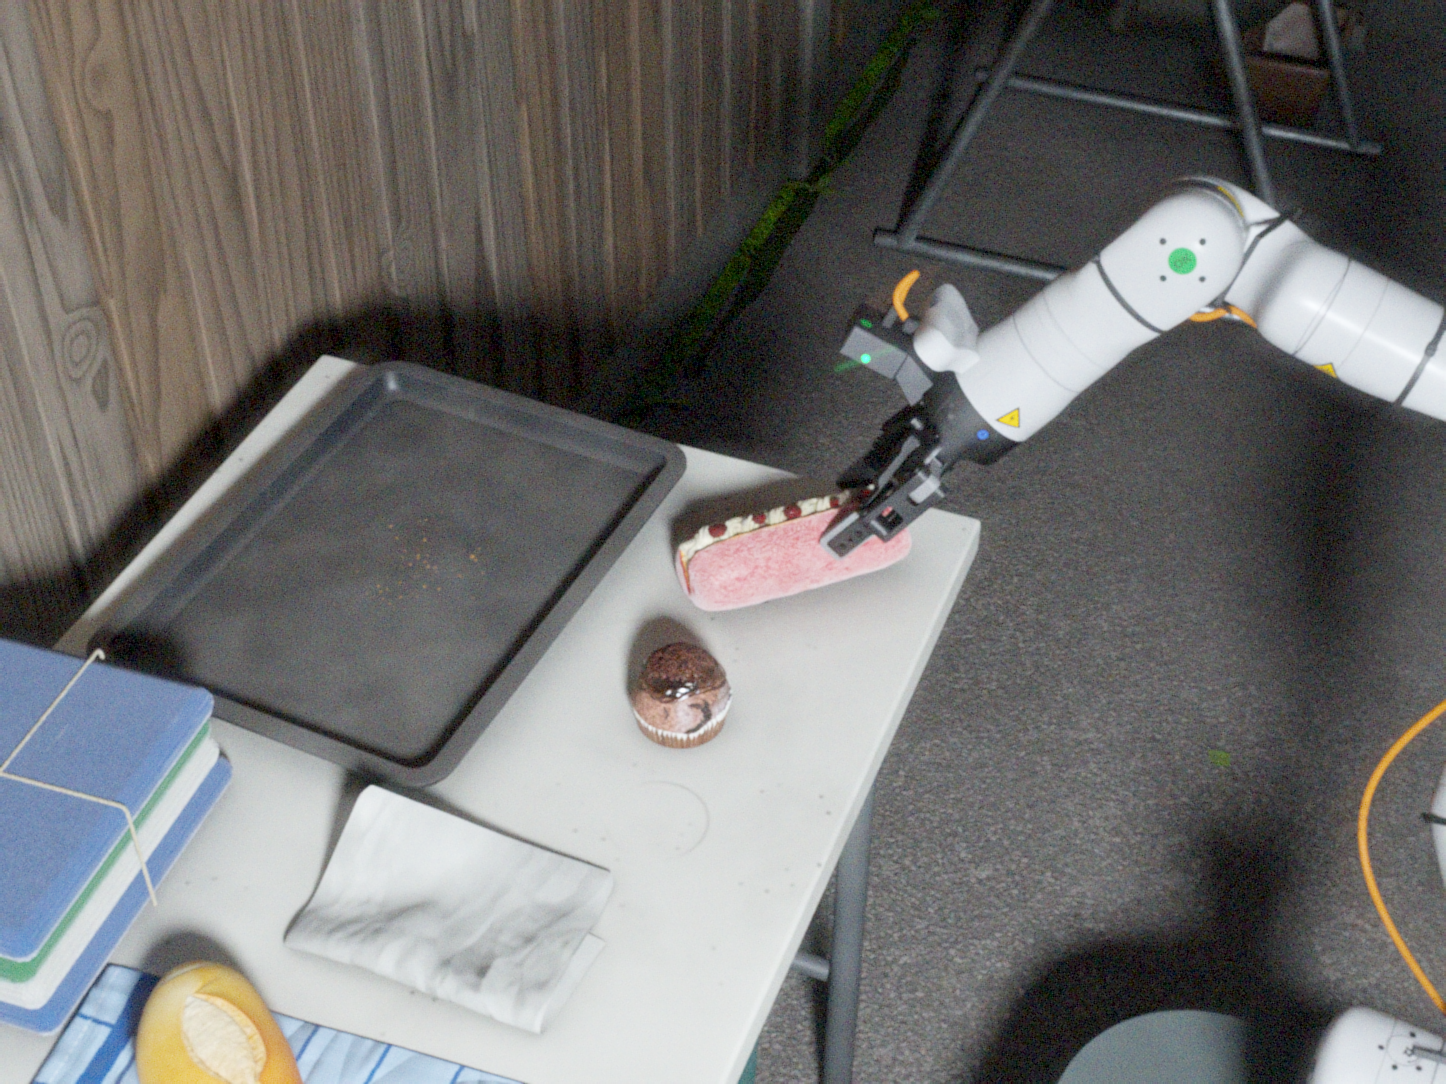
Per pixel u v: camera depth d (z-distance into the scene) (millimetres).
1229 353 2871
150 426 1629
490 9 2028
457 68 2000
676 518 1492
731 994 1173
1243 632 2440
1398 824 2212
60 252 1474
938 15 3630
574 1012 1163
